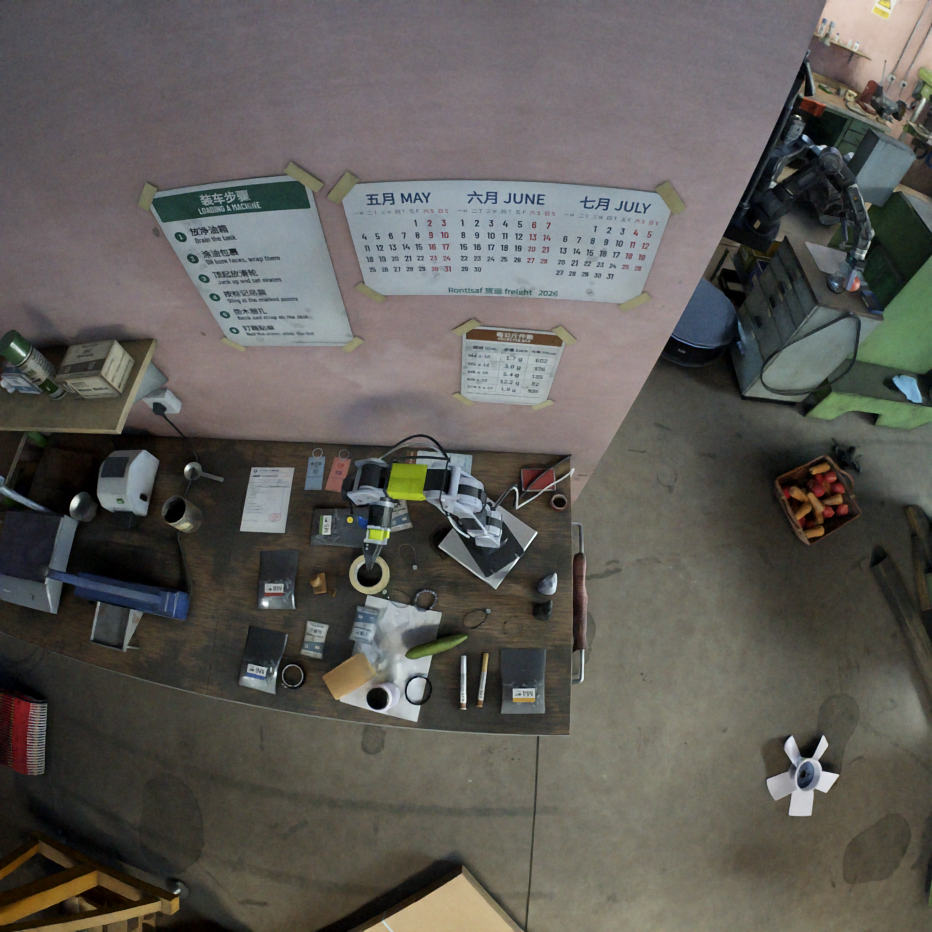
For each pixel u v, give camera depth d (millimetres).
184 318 888
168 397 1156
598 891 1498
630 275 737
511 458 1397
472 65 444
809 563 2079
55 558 1178
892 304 1851
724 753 1727
